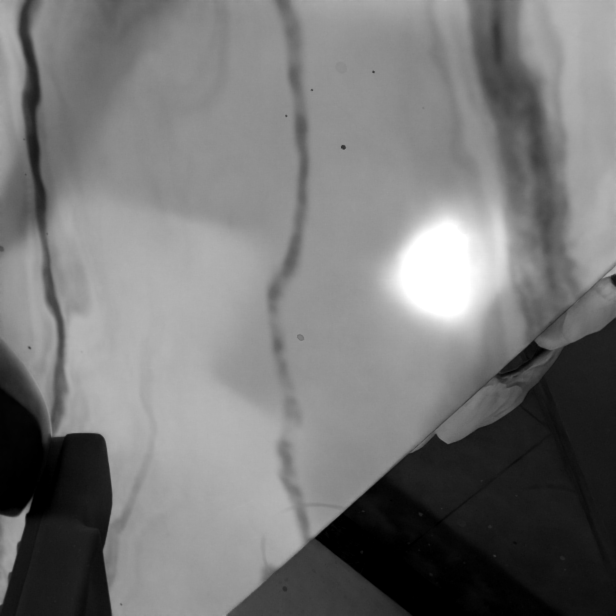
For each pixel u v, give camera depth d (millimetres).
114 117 373
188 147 367
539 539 1640
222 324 404
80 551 200
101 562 206
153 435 455
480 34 303
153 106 363
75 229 409
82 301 429
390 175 340
